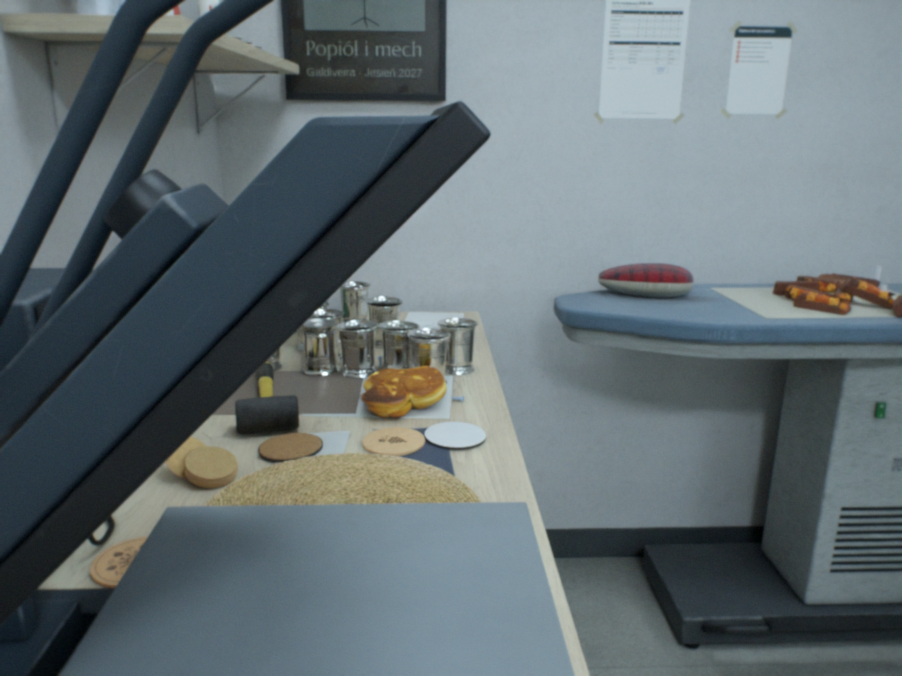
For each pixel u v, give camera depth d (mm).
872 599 1909
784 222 2007
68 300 466
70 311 467
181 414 336
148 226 454
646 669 1824
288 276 320
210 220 482
